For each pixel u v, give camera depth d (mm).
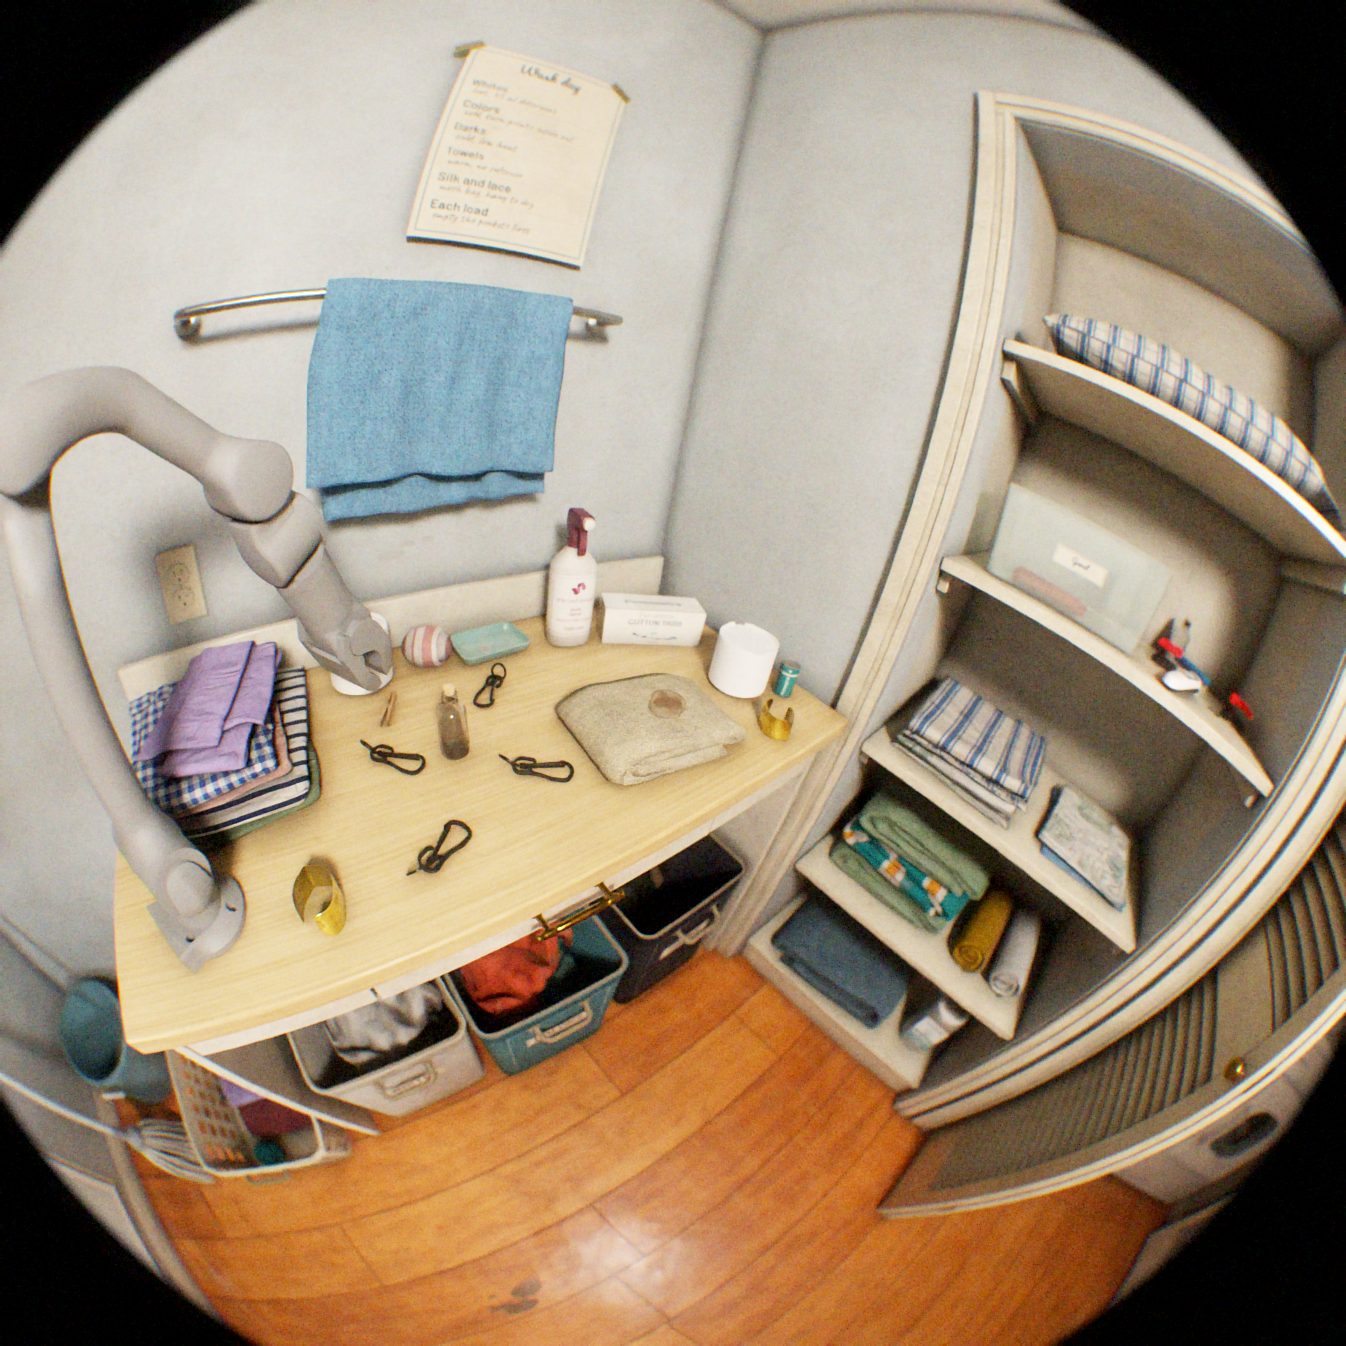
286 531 330
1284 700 273
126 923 238
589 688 685
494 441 636
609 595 904
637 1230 571
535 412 632
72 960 374
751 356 786
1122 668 458
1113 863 582
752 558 922
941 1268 353
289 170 251
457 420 572
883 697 784
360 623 463
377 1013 666
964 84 222
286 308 394
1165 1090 207
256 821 403
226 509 271
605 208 576
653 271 707
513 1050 738
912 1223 522
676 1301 391
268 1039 452
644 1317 344
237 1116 492
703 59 399
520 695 717
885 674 750
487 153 396
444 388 529
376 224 397
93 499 308
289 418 489
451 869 448
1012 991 686
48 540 115
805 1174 709
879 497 692
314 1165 490
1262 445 197
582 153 468
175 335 295
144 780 310
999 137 258
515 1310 315
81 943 406
